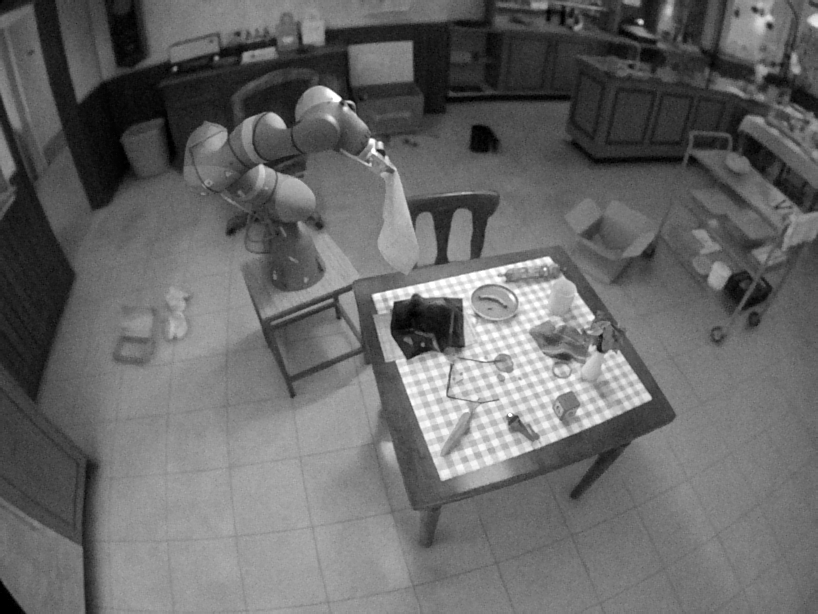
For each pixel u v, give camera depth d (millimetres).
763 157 3471
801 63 4539
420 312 1323
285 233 1619
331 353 2213
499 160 3692
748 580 1256
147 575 1306
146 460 1699
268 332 1682
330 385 2076
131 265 2675
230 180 1134
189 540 1461
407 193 3271
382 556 1501
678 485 1664
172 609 1222
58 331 2211
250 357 2174
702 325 2370
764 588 1203
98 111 3028
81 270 2637
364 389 2067
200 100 3169
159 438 1792
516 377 1230
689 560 1394
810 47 4216
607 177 3589
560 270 1507
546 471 1032
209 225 2990
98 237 2922
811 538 1309
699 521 1520
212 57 3114
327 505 1647
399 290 1470
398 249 1311
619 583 1372
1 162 1662
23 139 3464
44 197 3488
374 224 2987
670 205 2491
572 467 1776
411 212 1782
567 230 2995
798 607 1068
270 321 1655
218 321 2340
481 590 1401
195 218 3059
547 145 3968
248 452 1795
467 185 3372
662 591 1315
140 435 1789
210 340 2240
